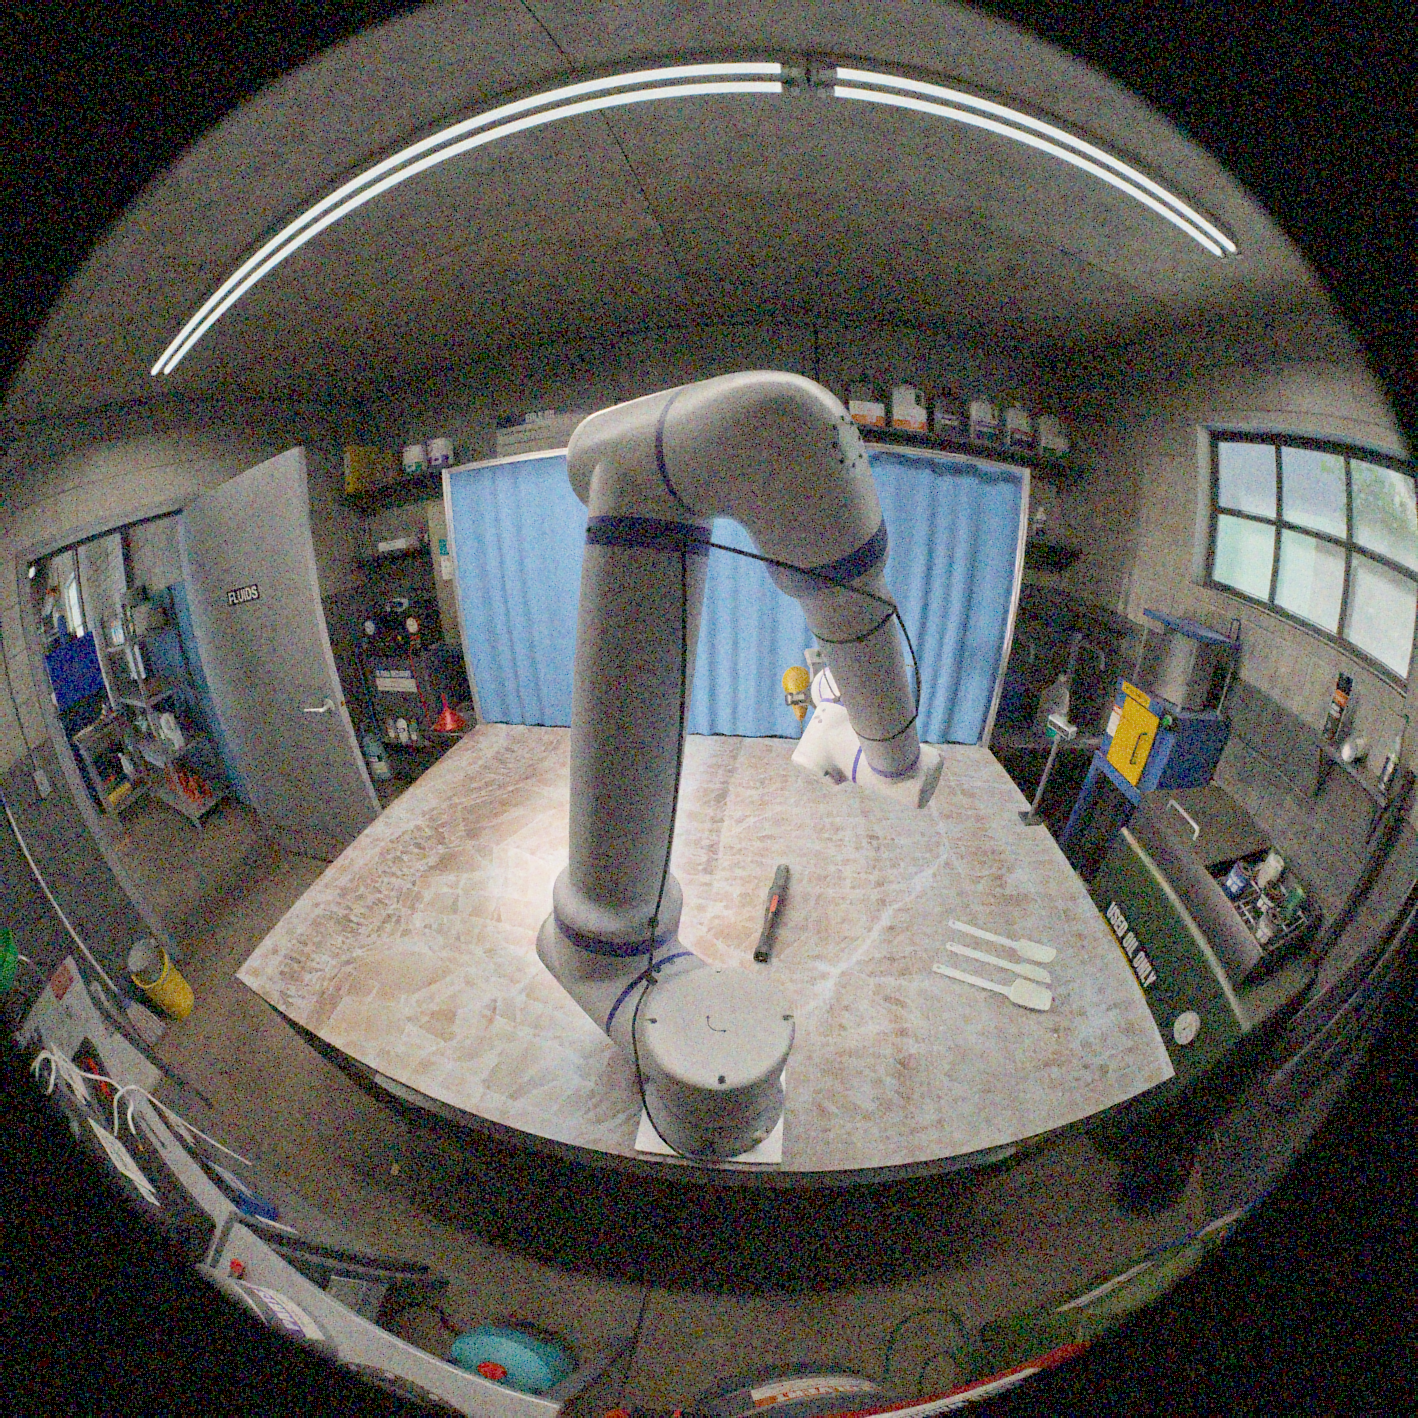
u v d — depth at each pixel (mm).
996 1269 360
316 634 1489
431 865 1001
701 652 1516
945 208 704
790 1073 571
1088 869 1433
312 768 1771
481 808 1229
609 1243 661
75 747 1471
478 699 1686
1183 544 1142
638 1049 422
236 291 513
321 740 1699
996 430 1816
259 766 1805
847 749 733
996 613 1317
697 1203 806
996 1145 375
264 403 1534
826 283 1444
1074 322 1123
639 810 442
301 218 388
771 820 1187
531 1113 494
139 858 1587
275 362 1230
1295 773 578
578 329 1998
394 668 2426
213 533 1286
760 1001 433
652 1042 389
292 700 1622
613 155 610
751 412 262
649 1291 509
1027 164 343
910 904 885
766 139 543
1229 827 771
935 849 1036
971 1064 524
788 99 366
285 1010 541
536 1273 519
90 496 601
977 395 1894
